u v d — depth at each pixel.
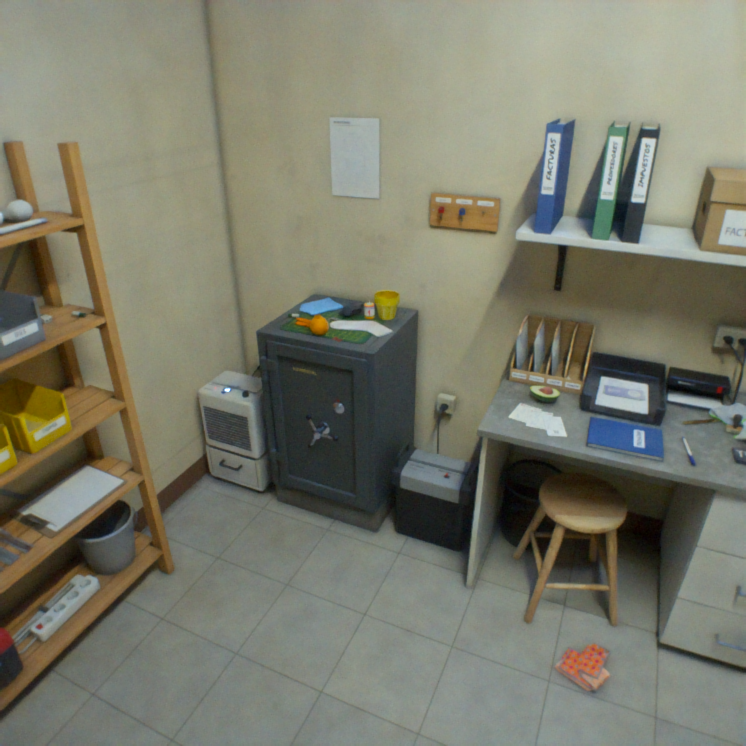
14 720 1.665
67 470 1.992
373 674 1.825
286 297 2.616
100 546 1.933
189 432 2.599
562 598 2.085
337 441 2.248
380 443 2.233
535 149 1.904
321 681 1.803
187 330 2.459
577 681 1.770
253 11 2.101
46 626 1.772
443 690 1.771
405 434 2.516
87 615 1.863
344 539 2.373
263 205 2.455
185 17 2.091
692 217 1.789
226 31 2.181
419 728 1.663
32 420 1.725
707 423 1.775
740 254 1.532
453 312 2.295
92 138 1.838
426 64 1.931
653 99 1.696
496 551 2.302
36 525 1.728
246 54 2.188
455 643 1.924
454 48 1.872
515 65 1.818
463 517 2.209
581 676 1.774
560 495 1.937
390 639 1.942
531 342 2.185
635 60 1.672
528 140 1.901
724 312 1.867
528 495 2.445
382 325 2.189
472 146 1.987
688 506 1.869
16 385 1.724
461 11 1.813
